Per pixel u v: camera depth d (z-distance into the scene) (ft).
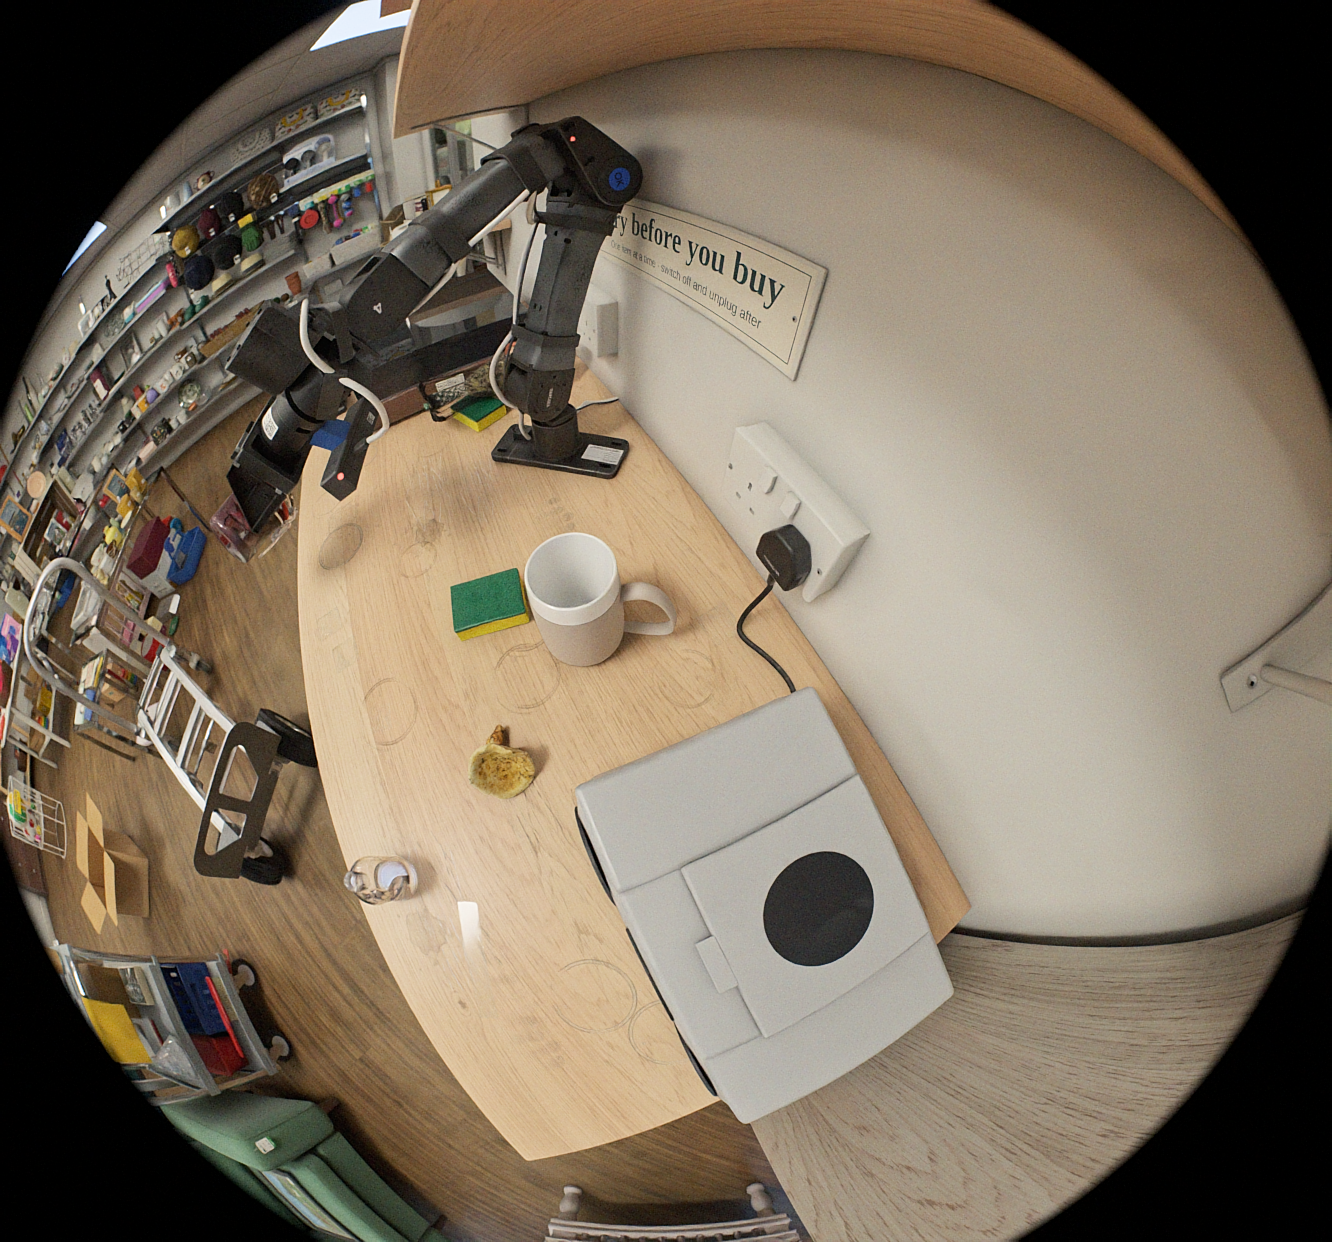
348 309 0.709
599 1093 0.776
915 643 1.027
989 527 0.694
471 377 1.778
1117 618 0.478
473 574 1.537
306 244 4.632
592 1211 1.366
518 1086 0.756
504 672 1.376
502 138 1.520
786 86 0.382
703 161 0.732
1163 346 0.207
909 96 0.239
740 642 1.483
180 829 2.624
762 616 1.535
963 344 0.550
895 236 0.518
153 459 5.127
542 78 0.584
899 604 1.030
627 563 1.598
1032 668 0.702
